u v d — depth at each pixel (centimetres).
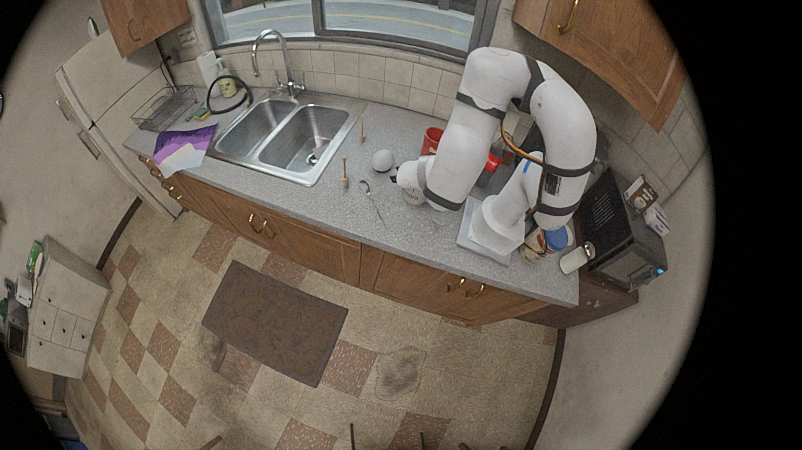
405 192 61.3
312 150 100.2
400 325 125.9
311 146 101.7
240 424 89.4
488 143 29.9
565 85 16.0
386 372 110.8
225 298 135.4
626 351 34.9
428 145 65.8
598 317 67.9
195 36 84.0
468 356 110.8
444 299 87.7
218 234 162.6
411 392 102.7
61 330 60.9
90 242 124.3
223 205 103.0
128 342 108.1
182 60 102.4
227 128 86.7
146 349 108.4
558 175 20.3
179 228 166.3
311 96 95.6
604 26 11.7
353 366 113.8
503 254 51.7
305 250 103.9
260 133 104.9
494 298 68.9
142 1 41.4
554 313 85.4
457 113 29.9
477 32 54.7
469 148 28.5
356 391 105.2
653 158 30.1
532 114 22.0
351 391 105.3
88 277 103.9
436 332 121.7
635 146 36.4
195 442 74.4
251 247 156.4
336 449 83.4
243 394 101.6
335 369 113.0
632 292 43.9
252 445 81.3
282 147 88.2
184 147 83.0
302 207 63.7
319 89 96.3
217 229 165.0
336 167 71.2
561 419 52.0
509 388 93.1
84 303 93.8
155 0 47.3
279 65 90.9
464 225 57.5
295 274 145.6
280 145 86.6
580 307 69.1
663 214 26.9
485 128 28.0
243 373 109.4
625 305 47.5
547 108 17.9
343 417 96.1
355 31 73.4
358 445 84.9
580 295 62.0
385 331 124.5
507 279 49.6
